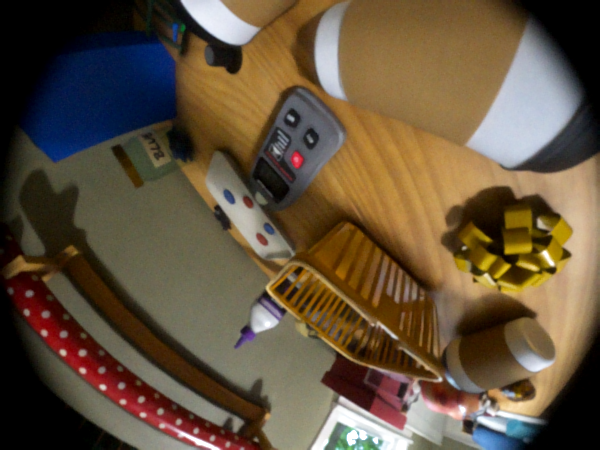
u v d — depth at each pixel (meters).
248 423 0.325
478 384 0.107
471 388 0.114
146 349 0.250
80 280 0.207
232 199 0.278
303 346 0.486
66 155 0.134
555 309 0.080
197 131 0.231
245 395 0.346
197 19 0.062
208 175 0.264
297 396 0.426
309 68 0.101
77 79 0.093
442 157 0.090
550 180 0.057
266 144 0.138
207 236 0.396
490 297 0.117
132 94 0.154
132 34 0.111
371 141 0.111
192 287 0.349
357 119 0.107
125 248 0.279
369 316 0.098
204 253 0.383
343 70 0.056
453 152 0.085
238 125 0.175
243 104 0.152
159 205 0.339
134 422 0.194
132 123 0.186
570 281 0.067
